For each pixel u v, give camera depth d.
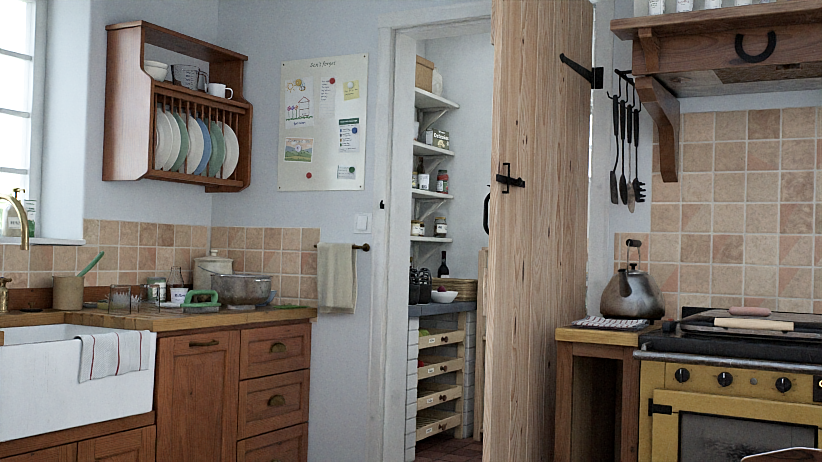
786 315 2.353
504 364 2.254
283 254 3.545
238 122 3.626
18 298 2.876
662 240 2.792
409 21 3.280
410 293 4.420
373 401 3.309
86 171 3.146
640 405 2.212
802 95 2.605
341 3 3.446
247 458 3.115
